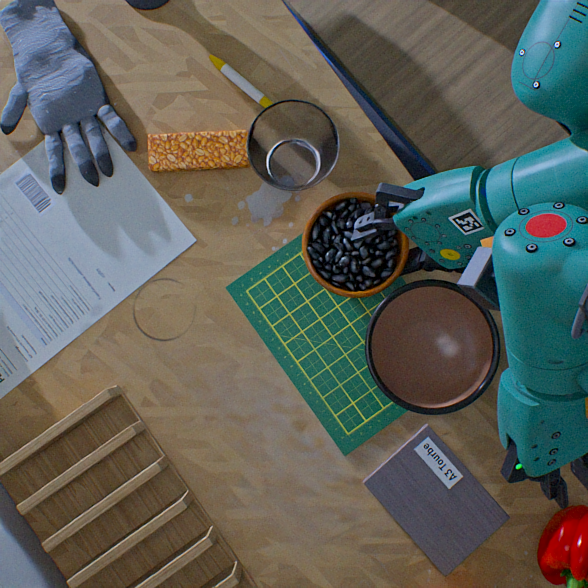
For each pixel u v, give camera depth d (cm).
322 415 83.5
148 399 83.9
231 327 84.5
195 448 83.5
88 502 81.9
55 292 84.8
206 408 83.9
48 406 83.9
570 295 46.7
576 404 56.8
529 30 58.3
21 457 77.6
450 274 85.0
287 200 85.6
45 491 77.3
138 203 85.6
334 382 83.8
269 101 85.5
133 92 86.6
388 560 82.6
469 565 82.6
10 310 84.7
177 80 86.7
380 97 94.7
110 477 82.1
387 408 83.5
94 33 87.1
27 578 75.9
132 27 87.2
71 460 82.3
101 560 76.8
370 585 82.4
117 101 86.5
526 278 47.8
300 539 82.8
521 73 58.4
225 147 84.6
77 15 87.3
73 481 82.1
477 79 94.9
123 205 85.6
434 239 73.0
